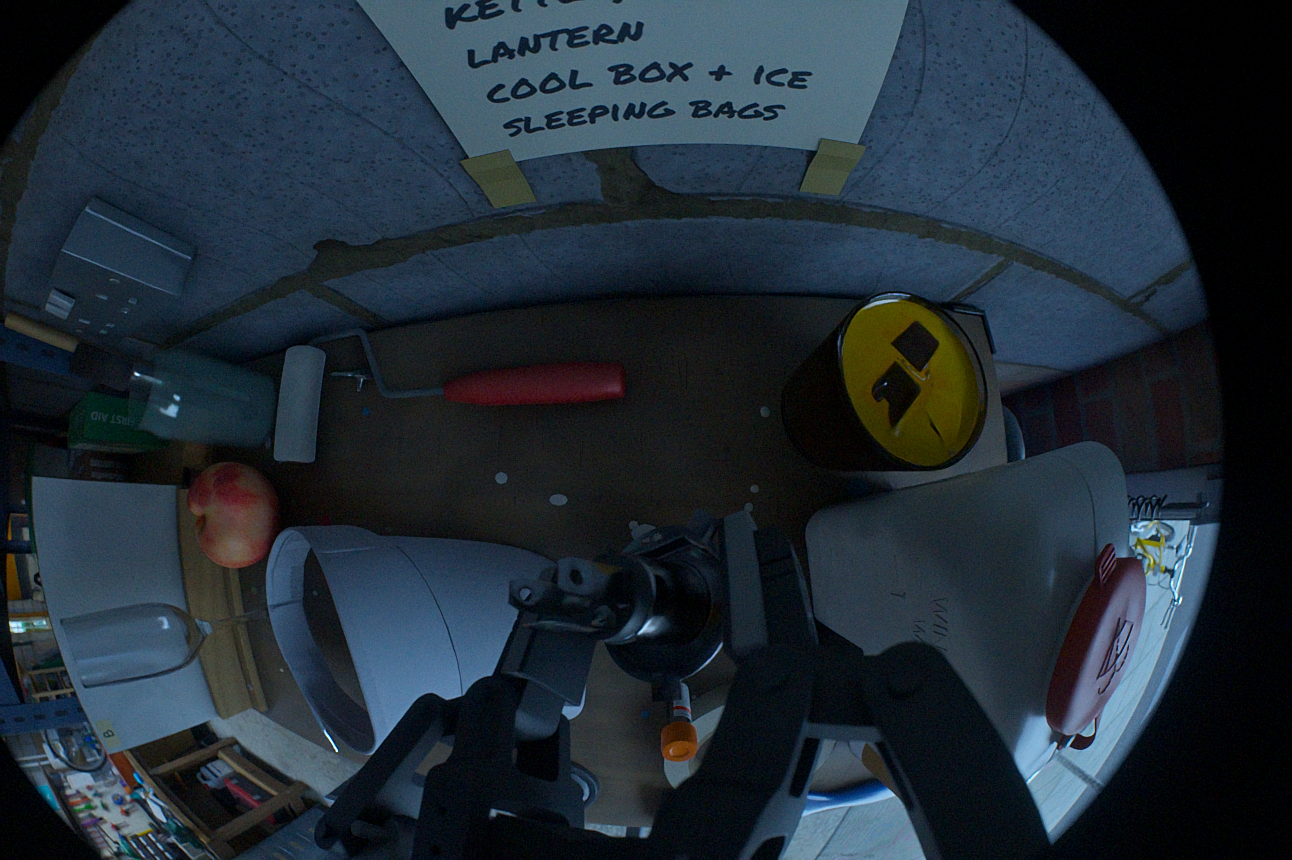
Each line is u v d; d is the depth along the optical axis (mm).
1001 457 173
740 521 77
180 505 252
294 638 248
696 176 133
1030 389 355
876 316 132
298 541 247
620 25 59
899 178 102
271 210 130
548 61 75
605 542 230
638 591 73
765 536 74
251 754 1377
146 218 95
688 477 225
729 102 87
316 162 108
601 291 251
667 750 134
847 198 127
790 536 207
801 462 211
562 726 74
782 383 218
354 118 90
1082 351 178
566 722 76
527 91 88
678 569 86
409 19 50
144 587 201
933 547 78
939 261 152
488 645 186
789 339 220
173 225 111
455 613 191
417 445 264
